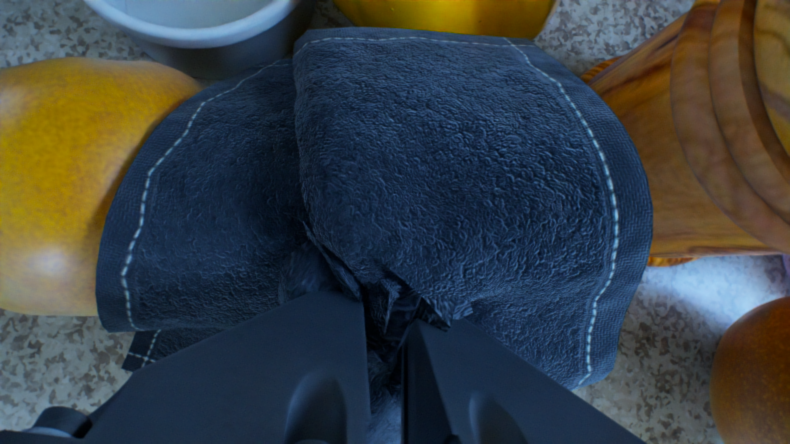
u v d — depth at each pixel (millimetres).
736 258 218
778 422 153
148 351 177
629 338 208
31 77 112
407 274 92
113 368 181
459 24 145
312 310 91
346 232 91
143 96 119
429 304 94
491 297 105
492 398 74
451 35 131
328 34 125
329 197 91
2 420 175
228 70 187
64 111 109
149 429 53
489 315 108
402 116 98
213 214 106
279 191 107
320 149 96
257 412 60
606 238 93
